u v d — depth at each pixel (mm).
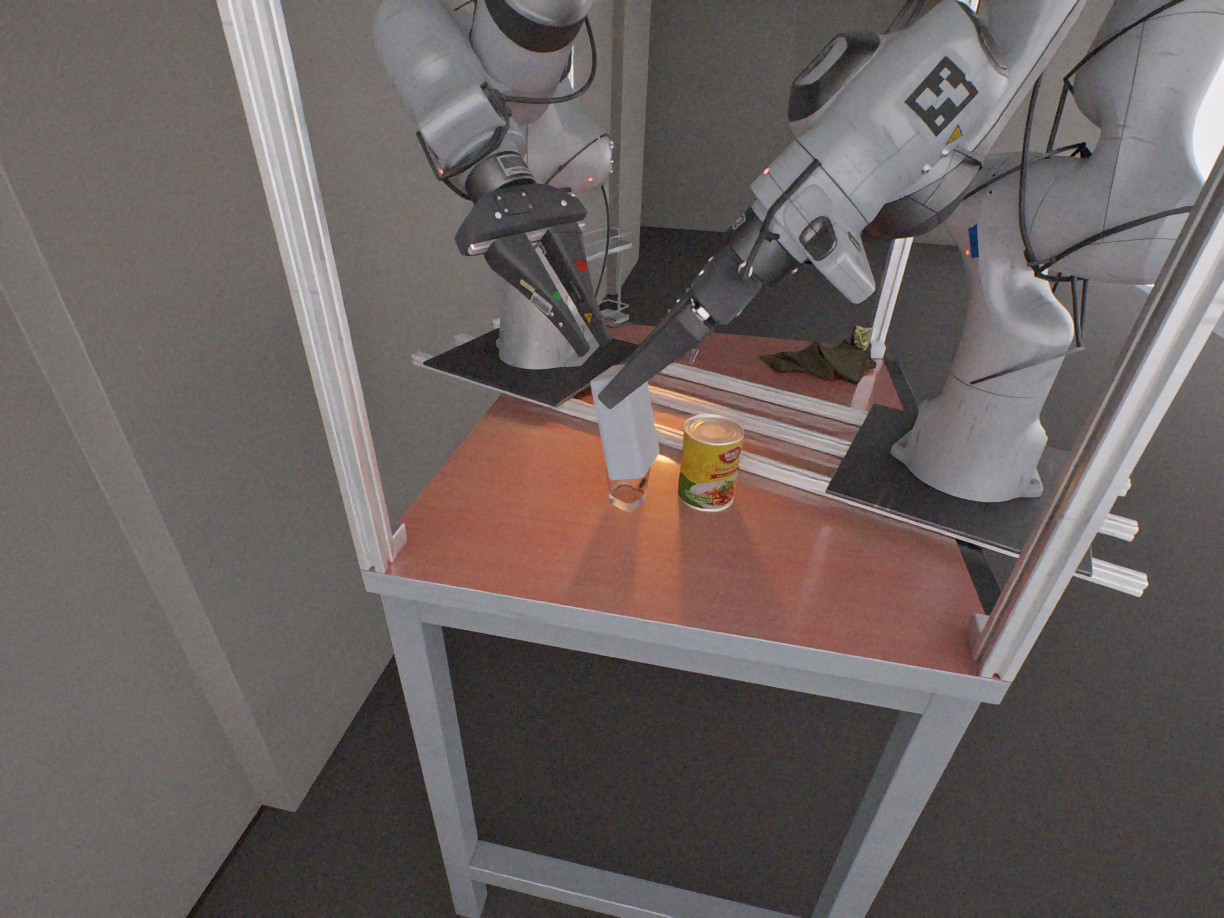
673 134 5760
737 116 5584
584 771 1453
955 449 794
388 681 1648
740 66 5384
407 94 588
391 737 1513
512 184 589
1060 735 1561
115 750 988
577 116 936
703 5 5214
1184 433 2898
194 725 1144
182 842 1152
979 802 1414
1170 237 575
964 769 1479
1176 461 2686
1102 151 609
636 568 718
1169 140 584
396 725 1541
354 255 1305
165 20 828
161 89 835
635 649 695
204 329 954
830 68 481
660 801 1398
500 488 844
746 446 952
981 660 600
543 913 1209
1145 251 587
